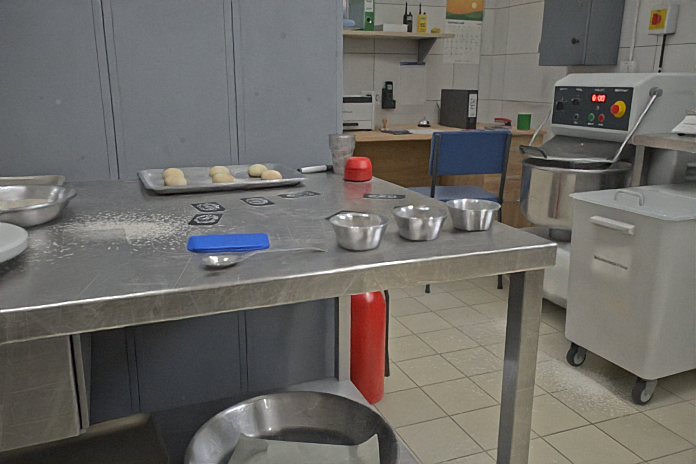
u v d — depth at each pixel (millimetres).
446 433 1852
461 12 4029
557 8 3254
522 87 3929
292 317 1771
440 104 4135
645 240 1894
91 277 749
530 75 3848
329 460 1312
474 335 2551
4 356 669
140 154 1504
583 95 2618
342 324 1732
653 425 1911
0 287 714
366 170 1440
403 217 906
